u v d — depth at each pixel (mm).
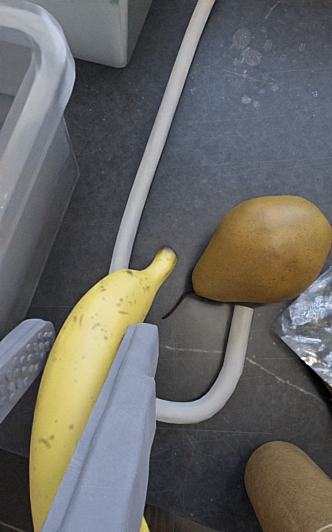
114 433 67
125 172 235
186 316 212
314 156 231
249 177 230
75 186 234
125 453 62
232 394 201
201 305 213
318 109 238
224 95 244
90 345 114
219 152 235
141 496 64
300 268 160
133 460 61
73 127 244
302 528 122
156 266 155
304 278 164
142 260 221
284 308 210
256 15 257
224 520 188
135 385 83
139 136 240
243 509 188
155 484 193
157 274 152
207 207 227
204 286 186
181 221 225
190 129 239
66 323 122
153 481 193
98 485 56
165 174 233
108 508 52
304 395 199
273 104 240
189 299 214
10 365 98
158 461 196
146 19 261
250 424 197
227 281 175
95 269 221
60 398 102
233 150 234
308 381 201
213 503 190
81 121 245
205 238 222
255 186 228
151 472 194
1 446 201
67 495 55
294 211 163
